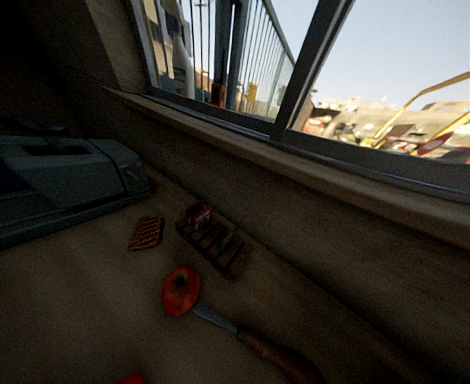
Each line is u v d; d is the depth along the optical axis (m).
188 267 0.227
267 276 0.293
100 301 0.218
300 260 0.311
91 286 0.230
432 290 0.201
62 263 0.251
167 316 0.215
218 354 0.197
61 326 0.199
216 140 0.245
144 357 0.186
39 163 0.240
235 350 0.203
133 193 0.369
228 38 1.532
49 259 0.254
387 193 0.165
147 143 0.522
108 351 0.187
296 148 0.271
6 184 0.348
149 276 0.251
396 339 0.262
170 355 0.190
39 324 0.200
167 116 0.302
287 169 0.189
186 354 0.192
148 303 0.223
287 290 0.280
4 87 0.747
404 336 0.252
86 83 0.591
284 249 0.326
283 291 0.276
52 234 0.287
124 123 0.562
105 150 0.322
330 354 0.226
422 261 0.191
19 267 0.243
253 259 0.318
